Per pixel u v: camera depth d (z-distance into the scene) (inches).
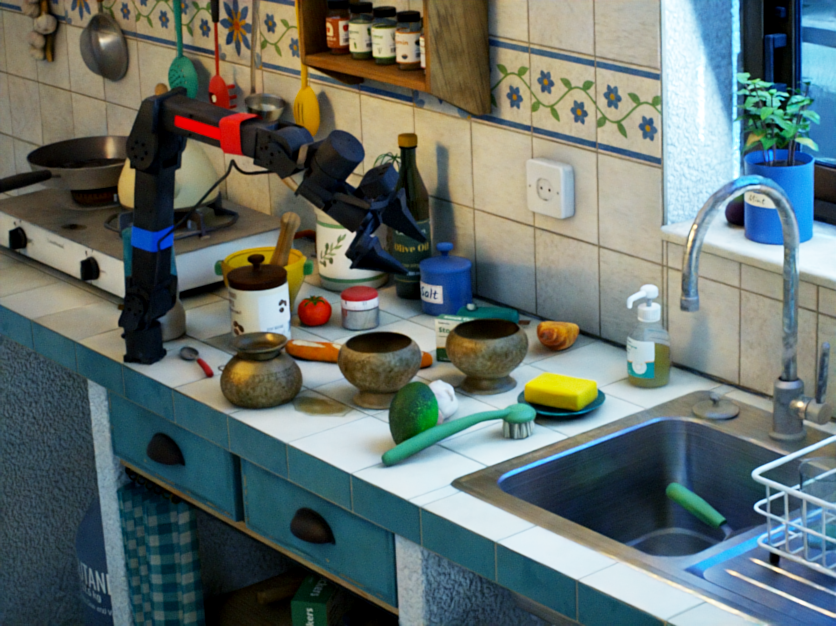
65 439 164.90
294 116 151.10
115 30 171.81
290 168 121.36
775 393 115.86
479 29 134.52
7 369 160.05
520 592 105.07
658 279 127.95
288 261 142.66
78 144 160.79
